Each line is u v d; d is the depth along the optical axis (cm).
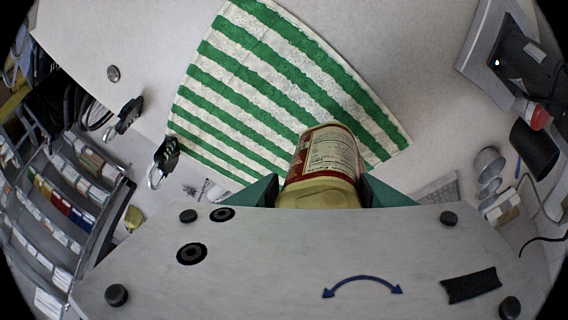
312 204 12.2
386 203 8.7
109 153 171.0
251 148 25.6
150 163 174.9
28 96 32.7
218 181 32.1
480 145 21.4
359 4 12.9
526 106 11.4
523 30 6.2
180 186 197.9
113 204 170.2
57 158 106.8
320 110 20.8
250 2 13.3
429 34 13.2
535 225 21.5
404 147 23.2
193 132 24.3
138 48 16.1
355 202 11.2
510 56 8.3
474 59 12.1
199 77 18.7
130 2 11.9
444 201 32.4
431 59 15.0
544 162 9.9
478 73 12.9
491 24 8.5
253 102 20.7
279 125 22.7
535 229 20.9
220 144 25.5
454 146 22.5
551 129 5.1
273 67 17.8
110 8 11.6
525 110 11.8
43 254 60.9
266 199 11.3
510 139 18.3
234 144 25.3
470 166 24.9
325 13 14.0
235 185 32.5
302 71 17.9
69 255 99.5
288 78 18.5
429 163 25.4
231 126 23.3
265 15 14.2
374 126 21.5
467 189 29.4
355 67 17.4
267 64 17.6
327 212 5.5
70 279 73.1
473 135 20.5
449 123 20.0
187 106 21.4
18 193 52.4
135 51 16.3
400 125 21.0
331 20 14.4
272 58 17.1
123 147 161.3
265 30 15.2
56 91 51.8
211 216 5.6
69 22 10.5
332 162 12.2
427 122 20.5
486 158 20.4
